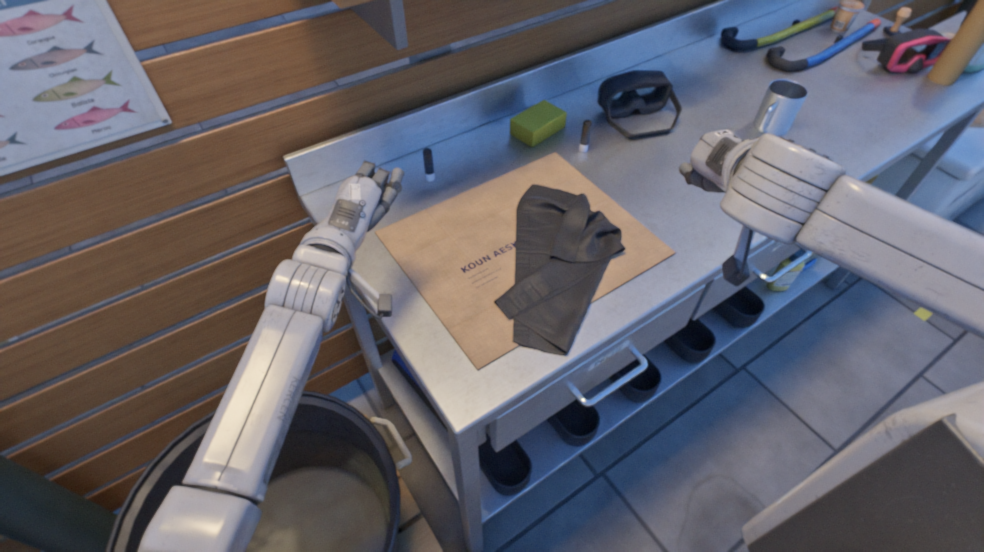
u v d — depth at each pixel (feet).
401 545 4.374
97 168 2.720
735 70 4.443
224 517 1.424
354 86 3.243
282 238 3.675
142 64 2.535
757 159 1.376
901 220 1.235
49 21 2.226
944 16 8.186
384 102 3.437
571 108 4.061
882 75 4.415
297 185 3.330
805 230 1.354
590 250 3.037
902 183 5.963
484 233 3.183
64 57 2.331
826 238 1.317
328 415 3.940
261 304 3.959
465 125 3.814
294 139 3.241
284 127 3.153
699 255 3.109
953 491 0.439
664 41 4.492
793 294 5.600
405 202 3.372
